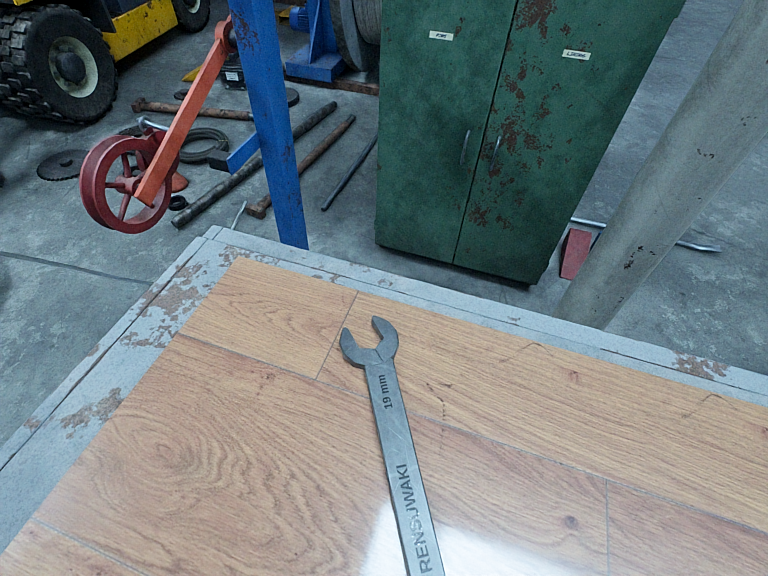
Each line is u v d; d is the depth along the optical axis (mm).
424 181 1569
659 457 248
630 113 2918
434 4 1130
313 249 1978
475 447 251
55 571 207
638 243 1004
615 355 297
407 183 1603
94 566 209
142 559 211
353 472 240
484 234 1658
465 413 265
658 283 1867
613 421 262
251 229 2065
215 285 332
